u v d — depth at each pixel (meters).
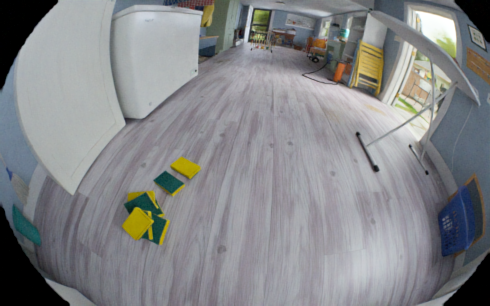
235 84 1.479
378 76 1.800
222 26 2.470
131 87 0.702
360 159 0.861
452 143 0.710
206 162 0.728
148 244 0.400
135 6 0.322
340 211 0.596
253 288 0.339
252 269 0.398
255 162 0.762
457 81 0.362
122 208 0.478
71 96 0.360
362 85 2.200
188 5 1.190
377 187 0.706
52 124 0.278
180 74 1.188
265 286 0.347
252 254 0.443
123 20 0.370
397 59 1.361
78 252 0.217
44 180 0.361
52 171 0.286
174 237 0.448
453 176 0.648
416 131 1.389
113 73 0.618
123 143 0.744
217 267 0.390
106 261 0.270
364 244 0.468
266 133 0.937
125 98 0.755
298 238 0.501
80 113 0.456
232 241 0.474
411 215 0.557
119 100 0.763
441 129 0.864
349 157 0.863
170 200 0.558
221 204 0.581
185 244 0.437
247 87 1.444
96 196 0.474
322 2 2.131
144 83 0.773
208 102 1.152
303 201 0.626
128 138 0.778
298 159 0.807
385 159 0.891
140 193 0.507
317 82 1.907
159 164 0.680
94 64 0.423
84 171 0.521
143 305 0.167
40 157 0.209
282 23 5.049
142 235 0.381
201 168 0.699
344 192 0.674
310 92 1.556
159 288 0.269
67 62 0.233
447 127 0.776
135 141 0.768
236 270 0.390
